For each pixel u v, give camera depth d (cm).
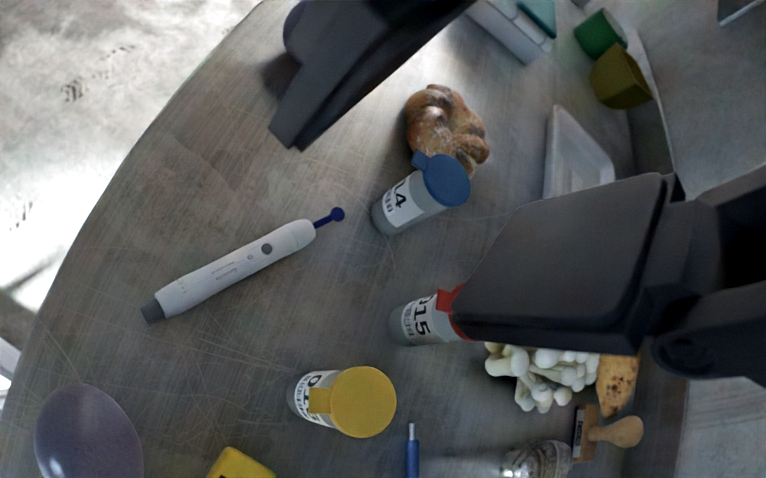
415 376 28.1
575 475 33.6
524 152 43.3
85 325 18.2
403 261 30.5
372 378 18.7
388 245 30.3
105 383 17.9
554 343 5.6
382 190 31.5
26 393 14.9
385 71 5.1
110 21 109.5
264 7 31.2
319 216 28.1
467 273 33.5
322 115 5.4
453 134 35.6
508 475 28.2
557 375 27.3
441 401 28.5
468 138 34.5
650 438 37.2
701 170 49.4
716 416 31.6
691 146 52.8
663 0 70.7
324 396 17.3
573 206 7.1
